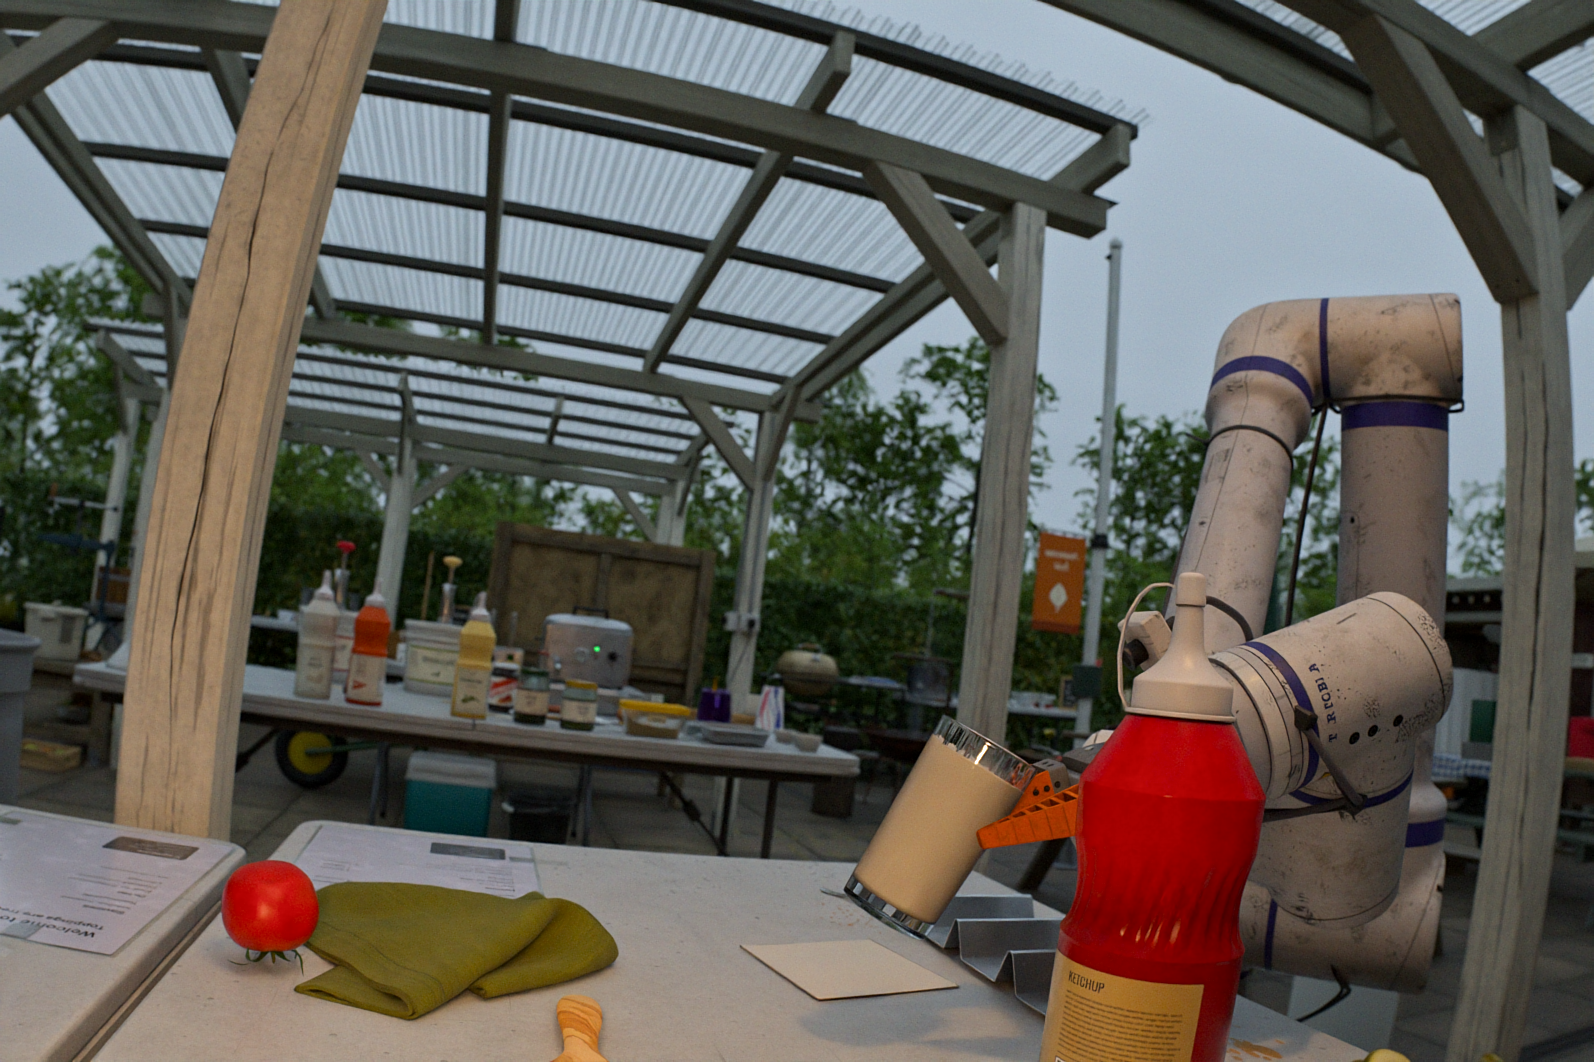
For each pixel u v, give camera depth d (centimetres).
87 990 42.6
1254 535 81.2
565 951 61.1
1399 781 56.7
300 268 89.2
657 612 562.7
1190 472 2865.4
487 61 211.2
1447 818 454.6
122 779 79.1
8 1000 38.6
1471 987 139.2
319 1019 46.8
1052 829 52.0
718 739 229.6
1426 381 87.8
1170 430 2982.4
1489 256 147.8
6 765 234.2
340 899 64.7
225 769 86.6
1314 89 181.9
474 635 213.4
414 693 254.6
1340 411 96.3
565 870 89.7
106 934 50.5
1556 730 138.6
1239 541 80.7
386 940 57.1
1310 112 181.2
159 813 79.9
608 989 59.7
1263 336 95.5
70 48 181.5
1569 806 645.6
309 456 1951.7
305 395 677.2
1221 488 85.5
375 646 207.0
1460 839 676.2
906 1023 59.5
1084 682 507.1
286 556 757.8
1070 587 513.3
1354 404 92.5
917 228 244.8
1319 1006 232.6
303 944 57.3
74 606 665.1
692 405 473.8
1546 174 148.8
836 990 64.2
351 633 249.0
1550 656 138.7
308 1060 41.8
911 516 3101.4
